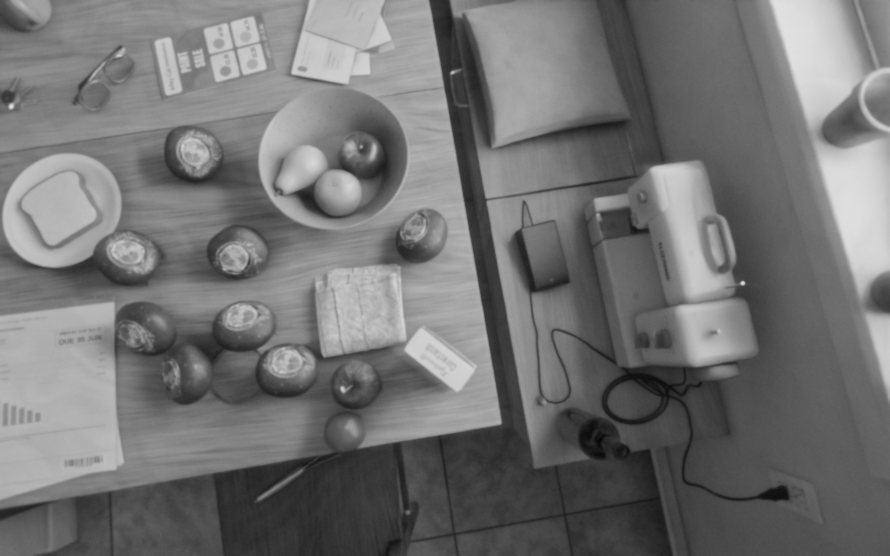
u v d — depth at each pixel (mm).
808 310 771
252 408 769
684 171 833
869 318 637
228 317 729
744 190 879
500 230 1114
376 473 1034
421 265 806
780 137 752
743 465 1017
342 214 771
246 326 724
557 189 1142
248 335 719
